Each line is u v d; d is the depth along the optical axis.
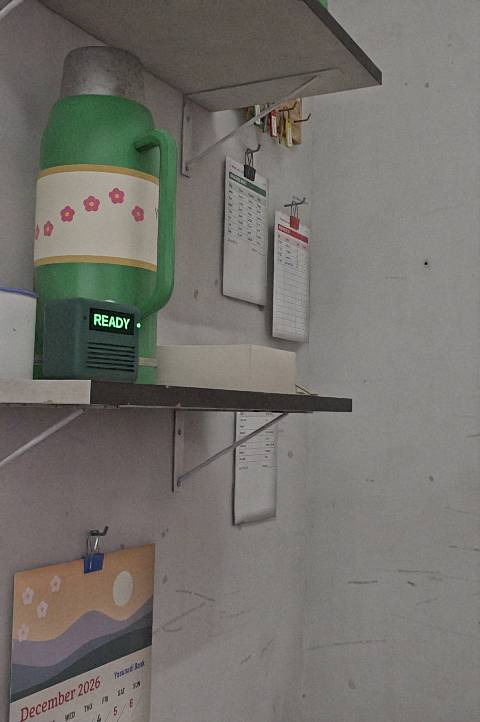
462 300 1.460
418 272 1.499
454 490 1.446
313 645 1.544
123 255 0.834
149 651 1.101
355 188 1.563
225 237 1.292
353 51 1.051
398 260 1.517
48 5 0.941
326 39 1.011
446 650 1.435
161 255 0.810
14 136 0.898
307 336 1.537
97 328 0.685
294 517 1.523
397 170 1.528
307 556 1.560
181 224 1.193
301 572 1.549
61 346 0.678
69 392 0.652
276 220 1.426
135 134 0.849
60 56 0.965
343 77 1.124
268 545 1.429
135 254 0.842
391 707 1.472
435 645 1.444
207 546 1.249
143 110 0.870
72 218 0.828
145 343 0.854
